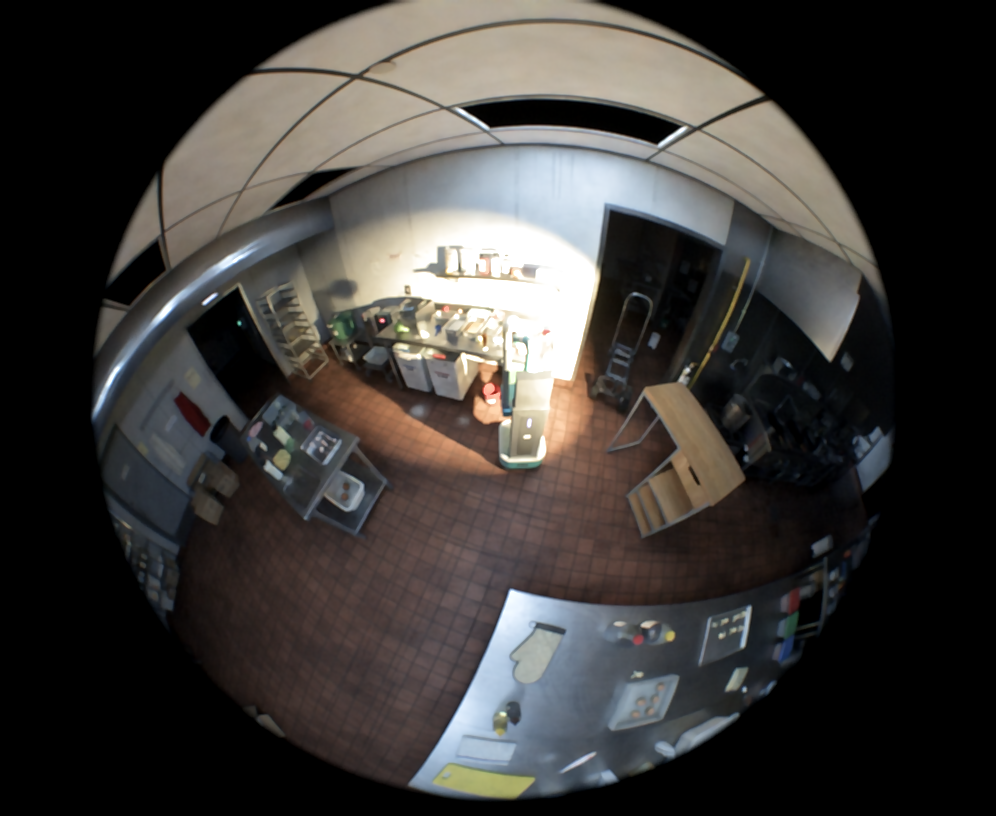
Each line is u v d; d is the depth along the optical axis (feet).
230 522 4.385
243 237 3.338
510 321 4.153
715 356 5.997
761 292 3.465
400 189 5.582
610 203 4.426
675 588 3.821
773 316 3.688
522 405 5.014
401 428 8.448
